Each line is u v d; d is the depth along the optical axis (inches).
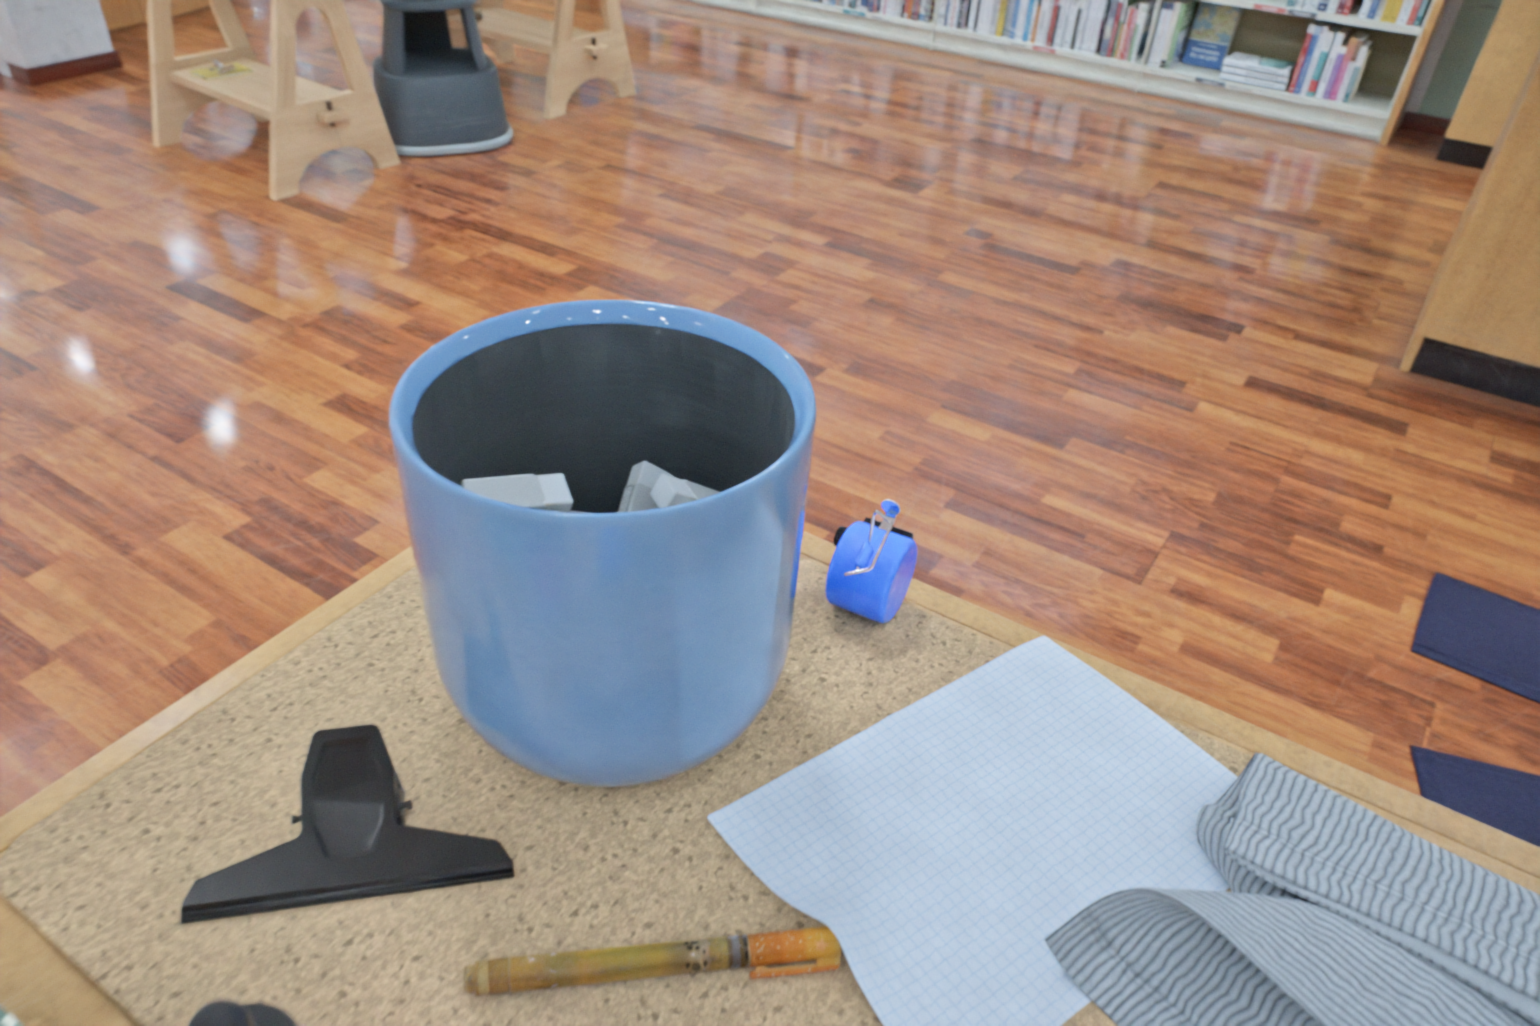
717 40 184.21
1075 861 17.75
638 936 16.39
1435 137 158.31
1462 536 79.83
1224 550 77.26
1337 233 126.53
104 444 81.87
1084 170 139.84
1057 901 17.14
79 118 140.28
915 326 102.70
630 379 19.51
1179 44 166.07
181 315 98.64
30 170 125.27
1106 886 17.40
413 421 16.29
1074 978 15.95
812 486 81.32
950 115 155.99
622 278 108.31
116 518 74.85
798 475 15.72
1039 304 107.70
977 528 78.07
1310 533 79.32
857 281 110.04
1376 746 63.00
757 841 17.82
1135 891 15.73
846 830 18.07
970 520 78.80
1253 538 78.53
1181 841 18.15
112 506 75.90
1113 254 118.51
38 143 132.40
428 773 18.66
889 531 20.22
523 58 170.64
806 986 15.87
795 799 18.53
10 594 68.32
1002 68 177.80
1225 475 84.90
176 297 101.42
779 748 19.45
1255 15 164.44
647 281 107.99
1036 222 124.86
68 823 17.52
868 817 18.30
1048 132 151.79
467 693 16.94
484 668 16.19
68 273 104.53
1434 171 146.01
